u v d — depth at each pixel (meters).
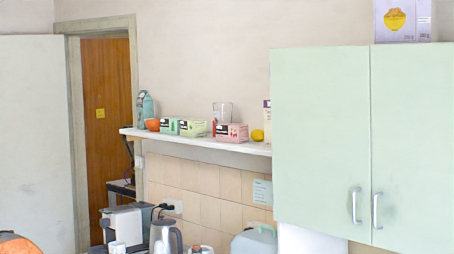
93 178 5.745
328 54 1.970
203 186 3.130
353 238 1.954
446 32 2.078
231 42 2.892
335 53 1.948
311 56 2.024
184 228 3.282
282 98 2.137
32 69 4.007
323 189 2.031
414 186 1.773
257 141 2.722
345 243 2.435
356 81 1.896
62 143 4.160
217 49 2.971
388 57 1.804
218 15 2.946
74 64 4.240
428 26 1.972
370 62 1.860
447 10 2.069
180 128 2.983
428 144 1.729
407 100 1.768
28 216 4.039
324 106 2.000
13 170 3.962
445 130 1.686
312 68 2.025
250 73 2.812
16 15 4.070
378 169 1.862
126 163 5.941
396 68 1.786
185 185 3.244
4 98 3.904
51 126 4.106
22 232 4.019
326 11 2.454
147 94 3.249
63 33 4.148
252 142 2.713
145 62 3.442
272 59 2.158
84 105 5.654
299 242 2.285
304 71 2.052
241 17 2.827
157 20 3.323
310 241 2.319
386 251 2.308
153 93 3.408
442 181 1.706
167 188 3.370
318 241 2.345
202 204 3.148
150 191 3.498
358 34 2.348
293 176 2.128
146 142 3.500
